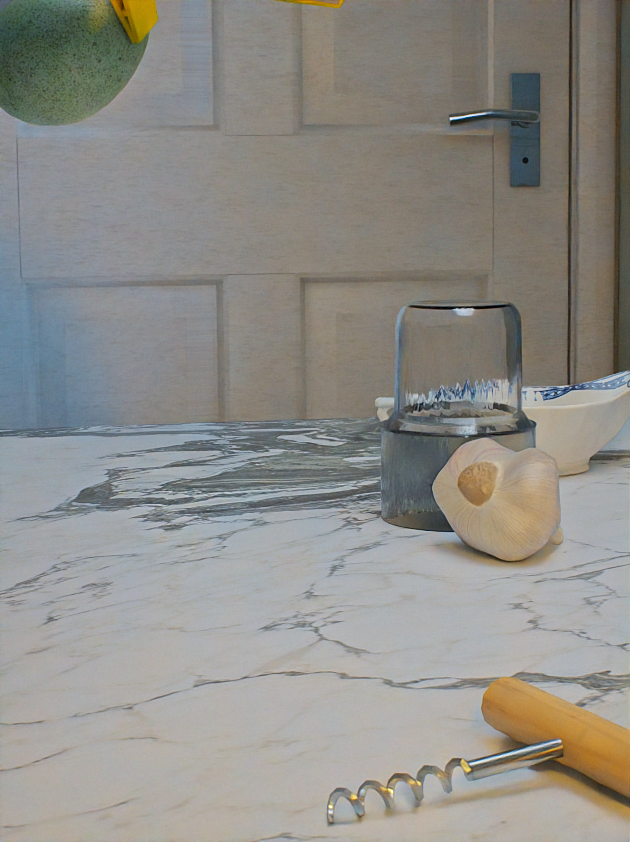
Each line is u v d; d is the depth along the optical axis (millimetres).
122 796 523
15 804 517
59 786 532
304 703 616
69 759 558
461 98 2340
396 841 485
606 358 2393
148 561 854
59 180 2265
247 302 2324
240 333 2327
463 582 802
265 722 595
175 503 1011
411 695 624
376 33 2309
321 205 2322
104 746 570
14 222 2263
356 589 790
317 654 681
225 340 2327
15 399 2292
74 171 2267
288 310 2333
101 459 1179
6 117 2245
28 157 2256
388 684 639
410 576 815
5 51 737
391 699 620
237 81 2285
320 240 2328
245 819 503
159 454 1198
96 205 2277
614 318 2402
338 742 572
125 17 741
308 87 2311
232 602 768
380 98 2322
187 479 1094
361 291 2356
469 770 514
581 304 2381
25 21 735
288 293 2331
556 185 2368
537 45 2340
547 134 2357
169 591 790
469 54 2337
